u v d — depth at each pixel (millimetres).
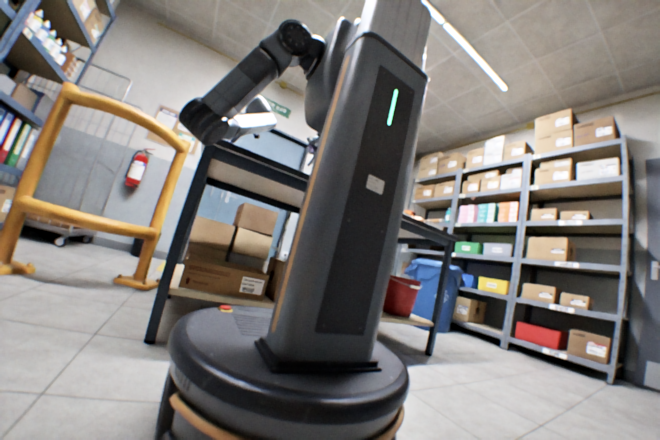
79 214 1150
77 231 2045
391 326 2393
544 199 2798
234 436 348
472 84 2941
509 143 3151
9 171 1403
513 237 3058
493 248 2801
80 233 2116
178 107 3006
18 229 1072
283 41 666
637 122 2178
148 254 1603
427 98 3407
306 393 384
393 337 1968
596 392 1398
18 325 673
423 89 647
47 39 1385
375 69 562
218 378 372
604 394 1373
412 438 705
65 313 874
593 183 2097
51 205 1103
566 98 2680
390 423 473
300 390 387
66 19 1542
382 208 561
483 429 817
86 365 628
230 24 2847
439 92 3233
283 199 1793
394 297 1683
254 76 663
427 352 1662
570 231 2453
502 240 3169
